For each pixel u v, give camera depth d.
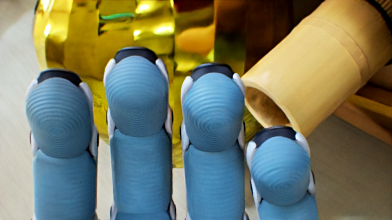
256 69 0.143
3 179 0.436
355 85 0.145
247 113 0.222
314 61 0.138
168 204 0.123
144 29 0.185
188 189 0.114
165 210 0.122
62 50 0.201
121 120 0.103
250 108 0.159
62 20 0.199
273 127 0.087
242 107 0.093
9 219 0.400
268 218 0.102
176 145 0.222
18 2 0.663
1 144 0.471
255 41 0.202
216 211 0.113
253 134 0.240
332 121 0.335
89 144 0.111
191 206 0.116
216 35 0.190
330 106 0.142
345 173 0.306
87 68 0.198
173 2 0.183
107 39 0.189
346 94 0.145
